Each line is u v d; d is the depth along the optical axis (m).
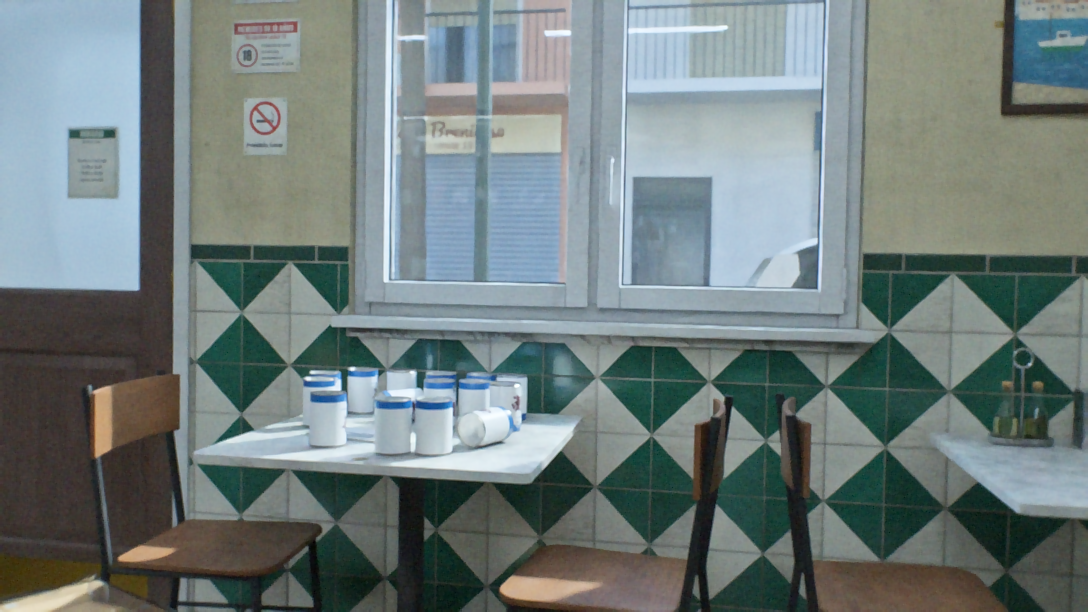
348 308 2.622
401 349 2.595
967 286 2.312
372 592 2.633
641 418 2.475
